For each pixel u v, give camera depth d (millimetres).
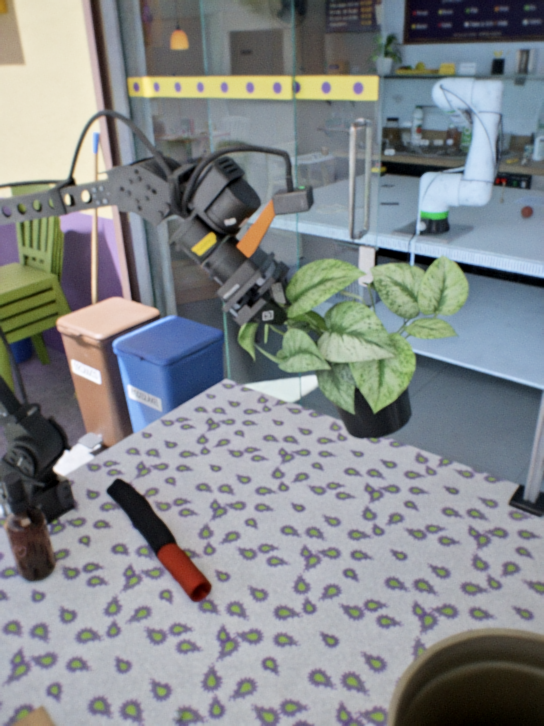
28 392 3324
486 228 2946
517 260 2522
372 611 916
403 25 4561
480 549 1019
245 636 885
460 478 1186
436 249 2734
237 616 918
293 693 803
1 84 3107
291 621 906
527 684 633
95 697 807
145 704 796
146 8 8176
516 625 883
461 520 1083
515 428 2852
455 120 3029
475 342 3141
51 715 785
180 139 6636
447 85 2668
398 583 962
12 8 2826
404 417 816
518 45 4143
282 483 1194
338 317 761
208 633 892
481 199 2707
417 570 984
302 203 718
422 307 760
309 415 1407
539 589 939
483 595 934
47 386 3376
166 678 829
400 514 1103
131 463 1268
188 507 1141
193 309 4287
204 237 755
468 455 2682
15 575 1004
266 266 762
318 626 896
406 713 592
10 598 961
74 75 2725
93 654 866
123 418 2692
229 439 1333
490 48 4261
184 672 836
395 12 4578
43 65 2836
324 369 785
